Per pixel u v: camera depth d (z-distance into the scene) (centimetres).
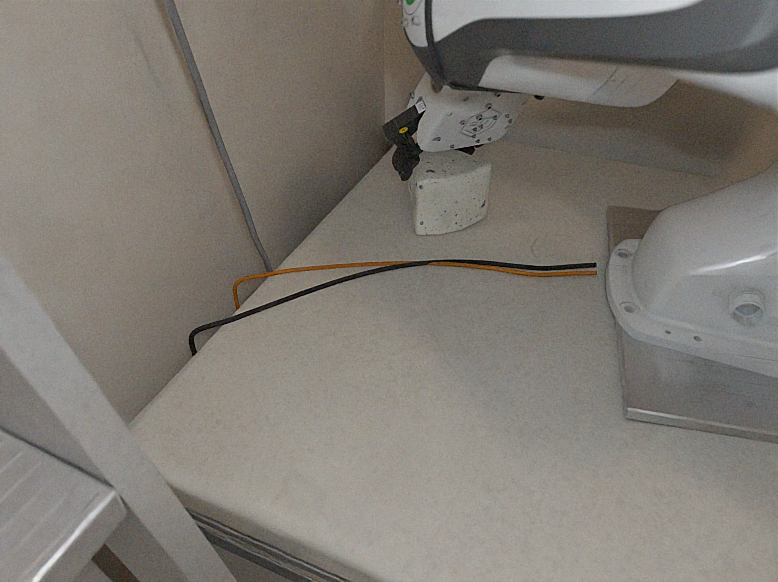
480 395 45.6
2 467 26.0
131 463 27.2
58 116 40.7
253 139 62.3
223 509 39.8
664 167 80.4
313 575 41.2
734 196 46.6
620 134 80.1
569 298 54.4
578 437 42.6
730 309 44.4
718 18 17.8
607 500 38.7
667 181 70.7
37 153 40.0
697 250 45.7
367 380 46.9
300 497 39.1
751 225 43.9
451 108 50.3
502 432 43.0
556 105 81.3
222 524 44.1
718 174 78.0
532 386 46.3
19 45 37.0
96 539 25.7
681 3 18.9
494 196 68.4
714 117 74.2
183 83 50.9
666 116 76.4
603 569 35.3
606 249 60.2
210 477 40.4
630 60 21.4
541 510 38.2
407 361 48.5
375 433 43.0
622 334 48.9
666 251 47.6
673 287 46.7
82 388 24.4
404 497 39.0
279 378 47.2
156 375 57.5
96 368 50.0
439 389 46.2
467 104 50.4
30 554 23.5
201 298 61.0
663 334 47.6
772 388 44.3
